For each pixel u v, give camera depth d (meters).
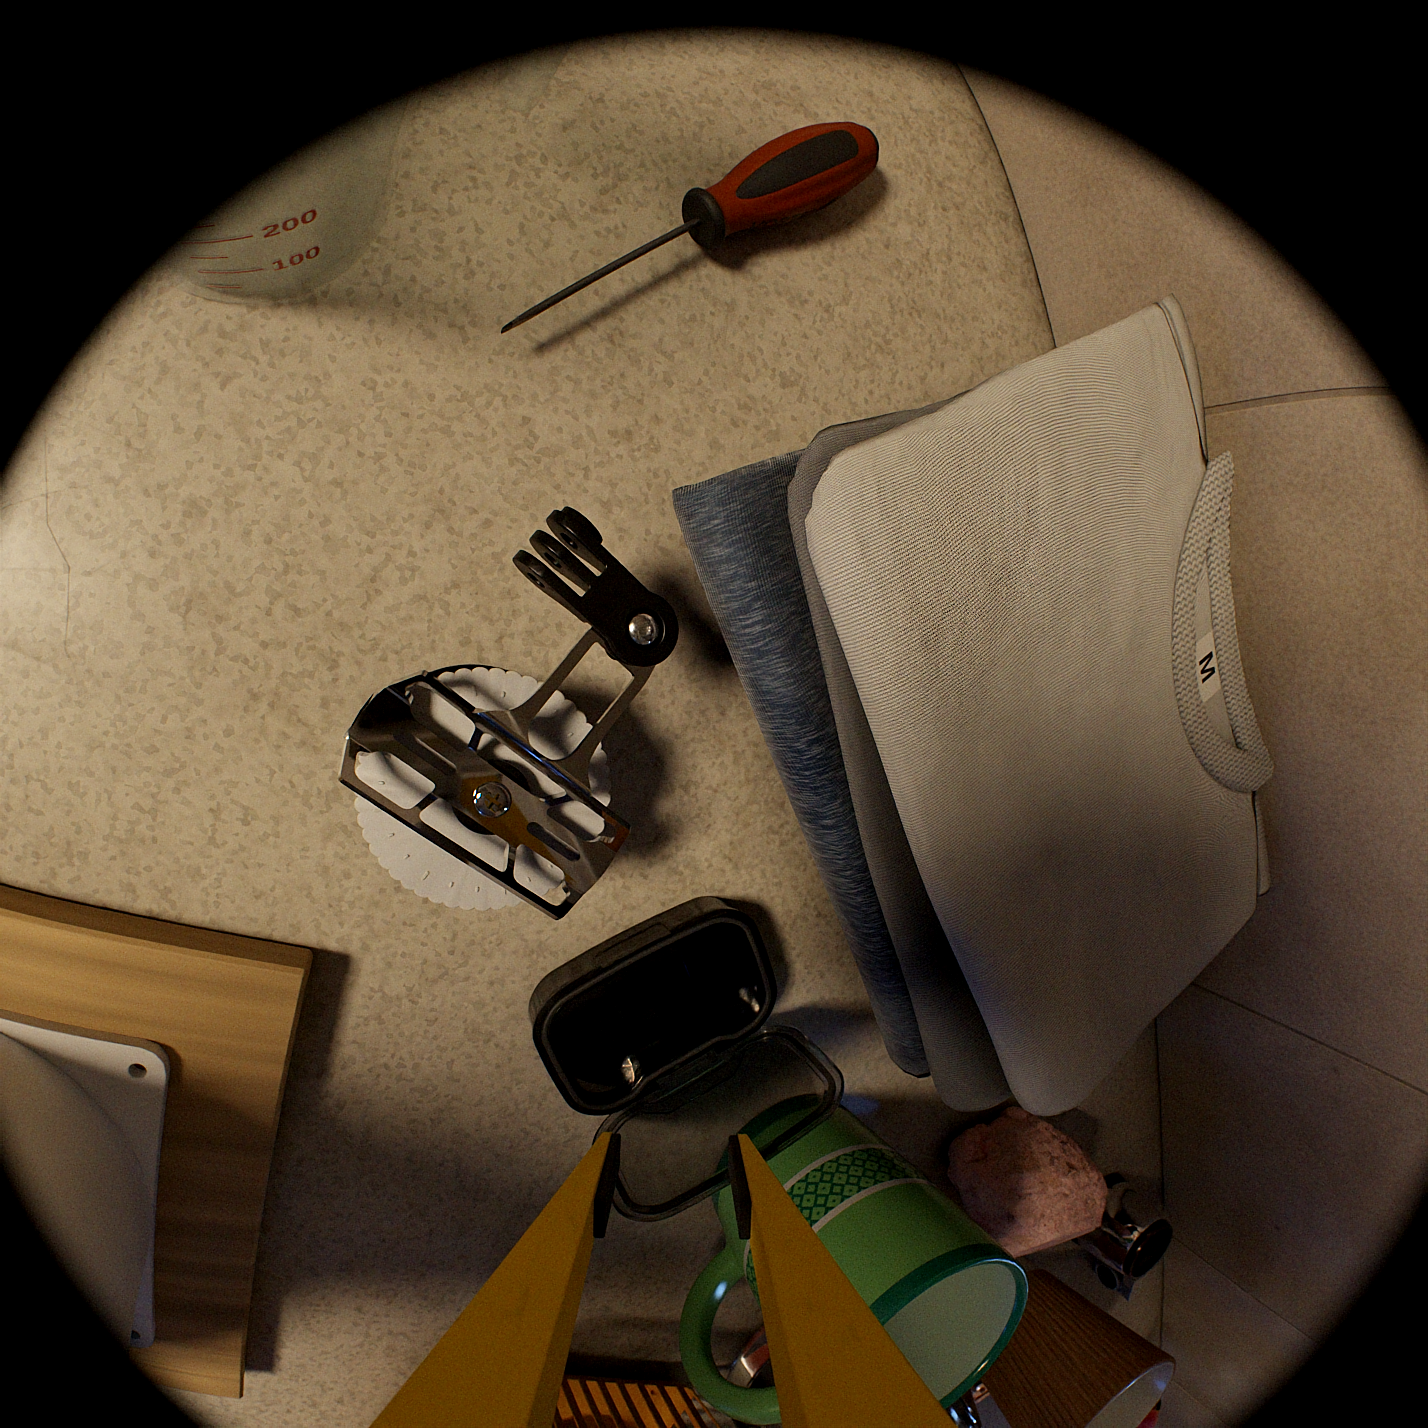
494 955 0.237
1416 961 0.250
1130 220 0.210
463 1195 0.255
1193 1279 0.517
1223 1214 0.446
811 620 0.206
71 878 0.177
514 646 0.215
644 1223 0.295
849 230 0.223
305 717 0.195
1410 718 0.216
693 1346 0.254
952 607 0.168
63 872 0.176
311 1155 0.227
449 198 0.173
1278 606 0.243
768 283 0.217
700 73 0.188
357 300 0.172
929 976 0.238
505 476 0.201
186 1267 0.199
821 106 0.206
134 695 0.175
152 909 0.189
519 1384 0.067
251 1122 0.199
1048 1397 0.342
